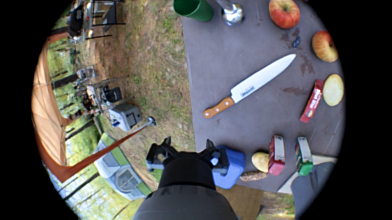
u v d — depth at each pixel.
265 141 0.319
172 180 0.106
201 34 0.299
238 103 0.327
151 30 1.388
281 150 0.232
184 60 1.330
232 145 0.399
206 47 0.310
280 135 0.283
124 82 2.328
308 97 0.199
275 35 0.196
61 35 1.648
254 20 0.208
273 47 0.213
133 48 1.738
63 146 1.438
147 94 2.002
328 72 0.136
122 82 2.389
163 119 2.030
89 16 1.000
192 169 0.121
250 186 0.432
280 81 0.236
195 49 0.330
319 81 0.159
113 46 2.095
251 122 0.326
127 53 1.884
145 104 2.163
